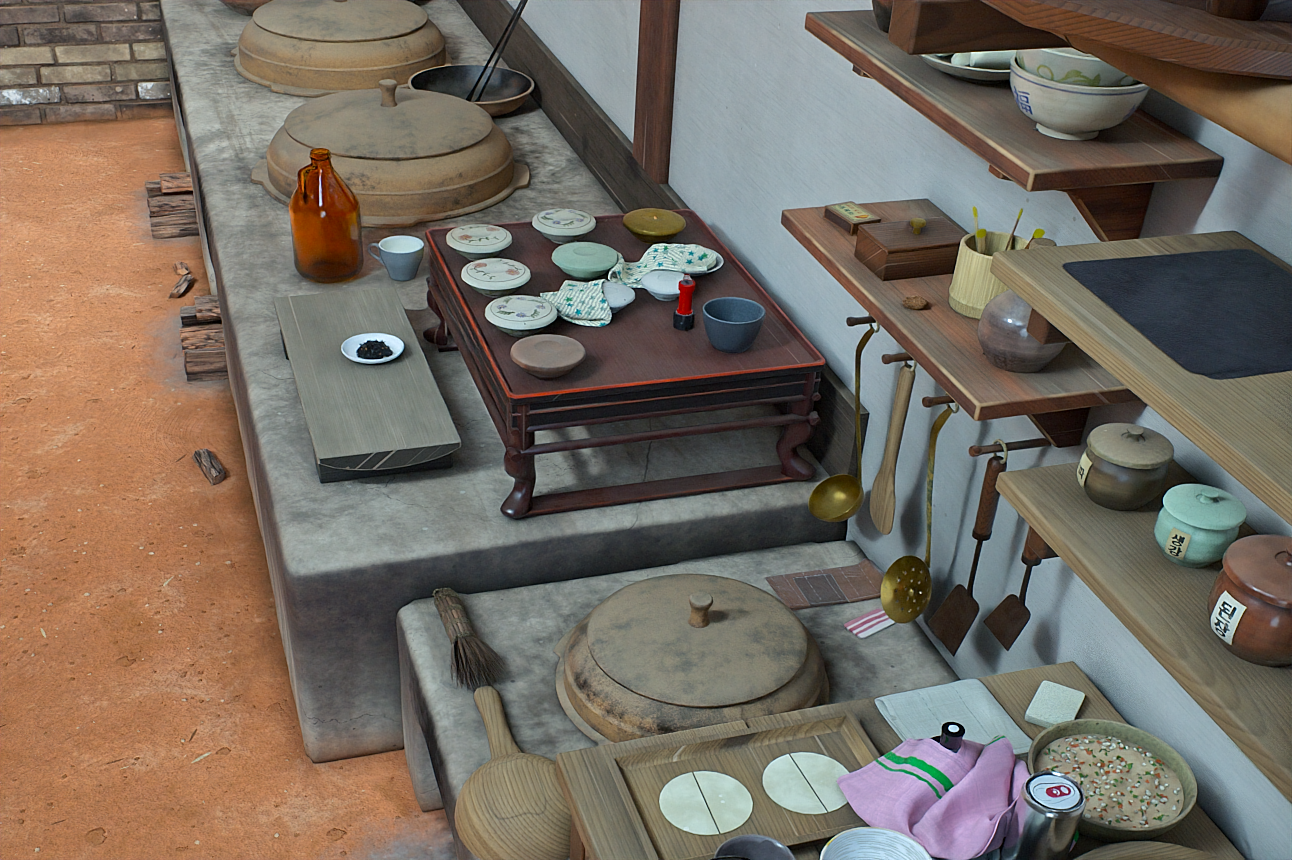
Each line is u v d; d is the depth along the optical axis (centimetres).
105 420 317.4
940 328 165.6
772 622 201.9
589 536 223.6
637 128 302.7
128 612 264.1
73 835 220.1
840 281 178.3
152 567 275.3
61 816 223.1
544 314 224.0
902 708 165.8
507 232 249.0
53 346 343.2
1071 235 167.8
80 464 302.8
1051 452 178.4
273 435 240.1
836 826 150.6
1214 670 126.5
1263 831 151.4
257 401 249.1
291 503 224.2
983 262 163.6
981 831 142.3
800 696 195.4
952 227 178.9
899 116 201.9
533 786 178.5
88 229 397.5
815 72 224.8
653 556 229.3
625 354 223.1
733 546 232.9
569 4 344.2
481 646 201.5
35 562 274.8
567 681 199.9
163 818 223.8
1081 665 179.1
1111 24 86.0
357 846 221.1
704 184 277.4
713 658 194.1
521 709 199.4
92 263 380.4
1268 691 124.5
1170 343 120.1
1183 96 90.5
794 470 234.4
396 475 232.1
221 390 330.4
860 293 173.6
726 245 271.2
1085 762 154.4
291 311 258.6
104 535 282.9
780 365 221.2
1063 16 87.7
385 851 220.6
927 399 184.5
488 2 412.6
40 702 243.6
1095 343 121.2
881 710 166.7
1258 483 105.0
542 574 224.8
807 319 241.4
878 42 167.3
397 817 226.4
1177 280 130.3
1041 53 137.3
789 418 227.7
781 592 223.4
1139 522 144.9
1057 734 157.2
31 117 456.9
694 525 228.3
